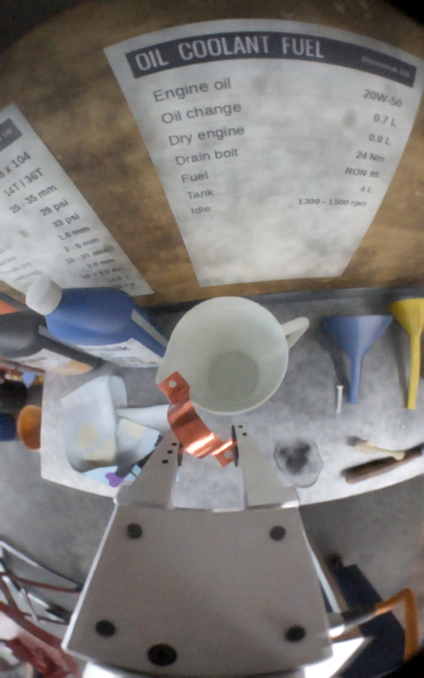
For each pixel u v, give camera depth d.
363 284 0.302
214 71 0.076
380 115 0.075
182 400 0.146
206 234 0.226
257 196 0.175
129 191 0.170
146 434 0.345
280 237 0.225
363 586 0.425
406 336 0.296
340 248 0.230
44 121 0.094
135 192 0.172
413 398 0.251
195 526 0.069
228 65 0.071
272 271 0.288
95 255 0.251
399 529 0.677
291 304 0.365
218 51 0.062
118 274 0.293
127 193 0.172
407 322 0.263
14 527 1.177
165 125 0.114
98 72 0.070
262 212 0.193
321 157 0.127
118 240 0.230
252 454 0.121
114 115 0.103
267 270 0.287
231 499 0.292
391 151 0.099
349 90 0.067
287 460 0.293
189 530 0.067
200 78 0.081
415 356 0.256
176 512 0.076
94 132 0.113
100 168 0.144
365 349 0.263
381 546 0.675
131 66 0.070
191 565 0.053
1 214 0.164
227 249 0.249
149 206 0.188
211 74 0.078
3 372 1.437
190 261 0.272
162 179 0.160
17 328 0.248
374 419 0.276
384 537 0.694
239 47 0.058
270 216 0.197
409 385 0.272
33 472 1.301
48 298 0.188
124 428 0.355
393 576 0.533
